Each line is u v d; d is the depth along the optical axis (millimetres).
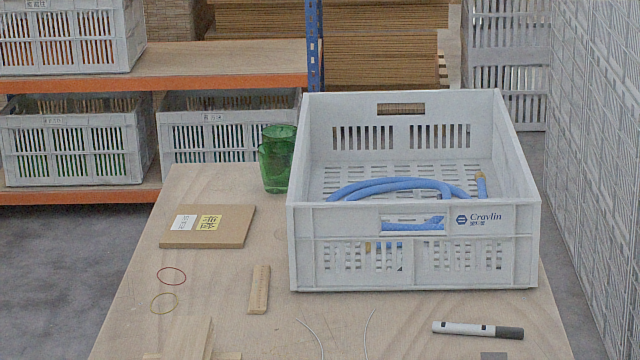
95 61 3947
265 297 1841
